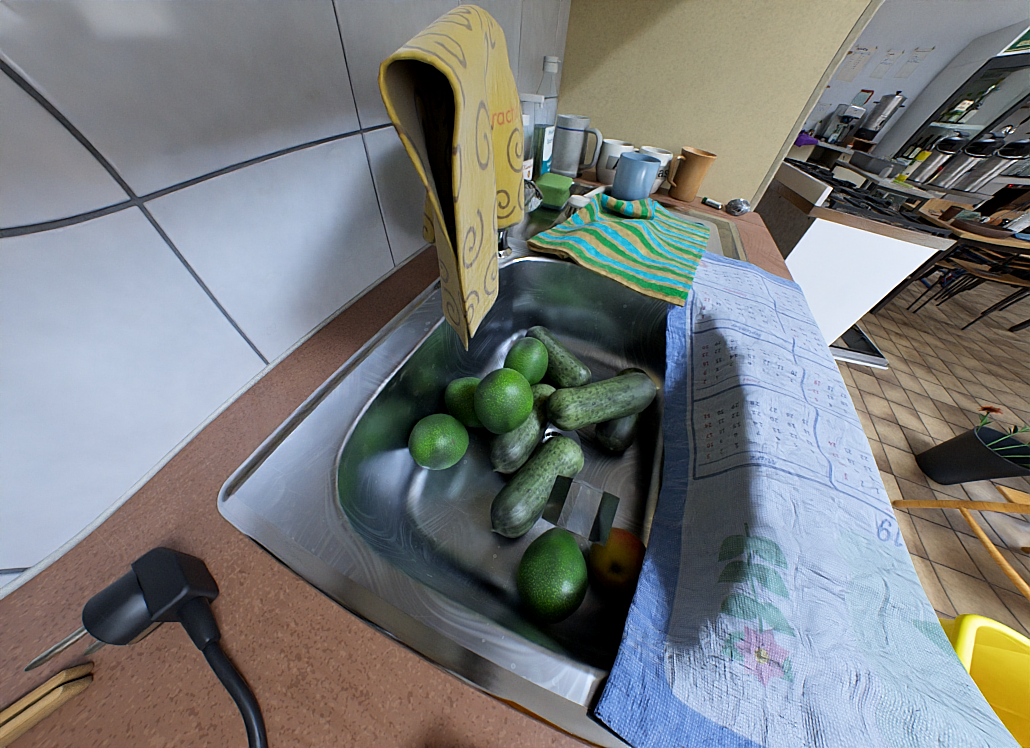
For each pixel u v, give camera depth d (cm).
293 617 14.9
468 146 11.8
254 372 25.1
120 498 17.3
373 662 14.0
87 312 13.6
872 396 150.5
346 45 20.8
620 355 48.8
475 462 37.3
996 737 12.4
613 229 43.4
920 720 12.2
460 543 30.9
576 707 13.2
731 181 64.9
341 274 30.6
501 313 46.0
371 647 14.4
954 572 91.4
